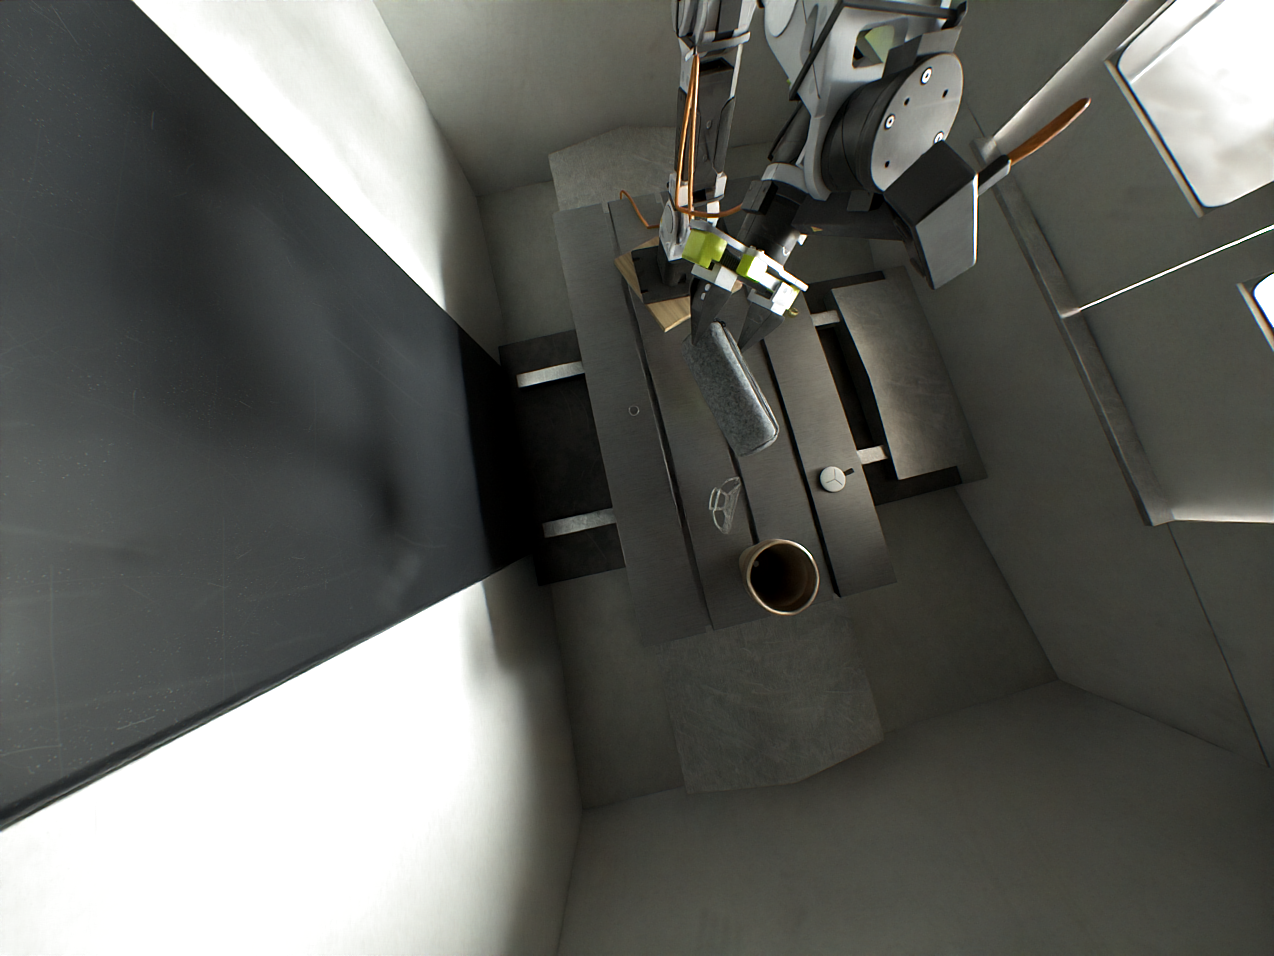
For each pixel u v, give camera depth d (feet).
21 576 0.410
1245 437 1.535
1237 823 1.435
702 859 1.885
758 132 3.211
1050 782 1.822
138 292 0.588
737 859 1.843
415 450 1.363
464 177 2.990
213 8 0.890
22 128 0.481
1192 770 1.686
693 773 1.930
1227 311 1.510
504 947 1.227
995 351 2.504
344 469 0.985
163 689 0.514
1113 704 2.183
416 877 0.944
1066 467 2.219
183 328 0.648
